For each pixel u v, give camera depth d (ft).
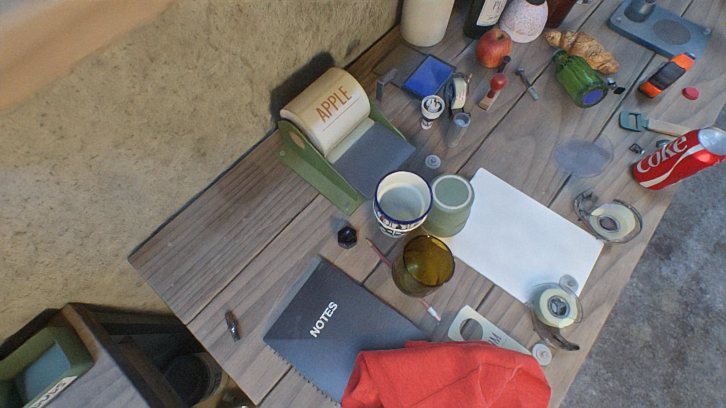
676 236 4.662
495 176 1.875
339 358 1.492
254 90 1.700
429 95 2.057
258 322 1.585
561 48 2.201
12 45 0.316
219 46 1.372
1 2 0.309
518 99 2.162
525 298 1.619
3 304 1.351
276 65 1.709
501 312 1.608
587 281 1.667
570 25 2.361
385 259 1.682
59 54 0.349
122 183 1.429
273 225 1.773
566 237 1.739
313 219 1.788
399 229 1.483
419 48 2.270
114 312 1.974
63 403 1.453
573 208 1.820
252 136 1.932
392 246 1.740
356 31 2.078
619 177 1.895
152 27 1.120
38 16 0.317
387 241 1.742
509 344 1.549
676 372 4.001
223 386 3.001
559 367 1.517
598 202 1.834
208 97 1.497
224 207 1.812
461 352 1.403
